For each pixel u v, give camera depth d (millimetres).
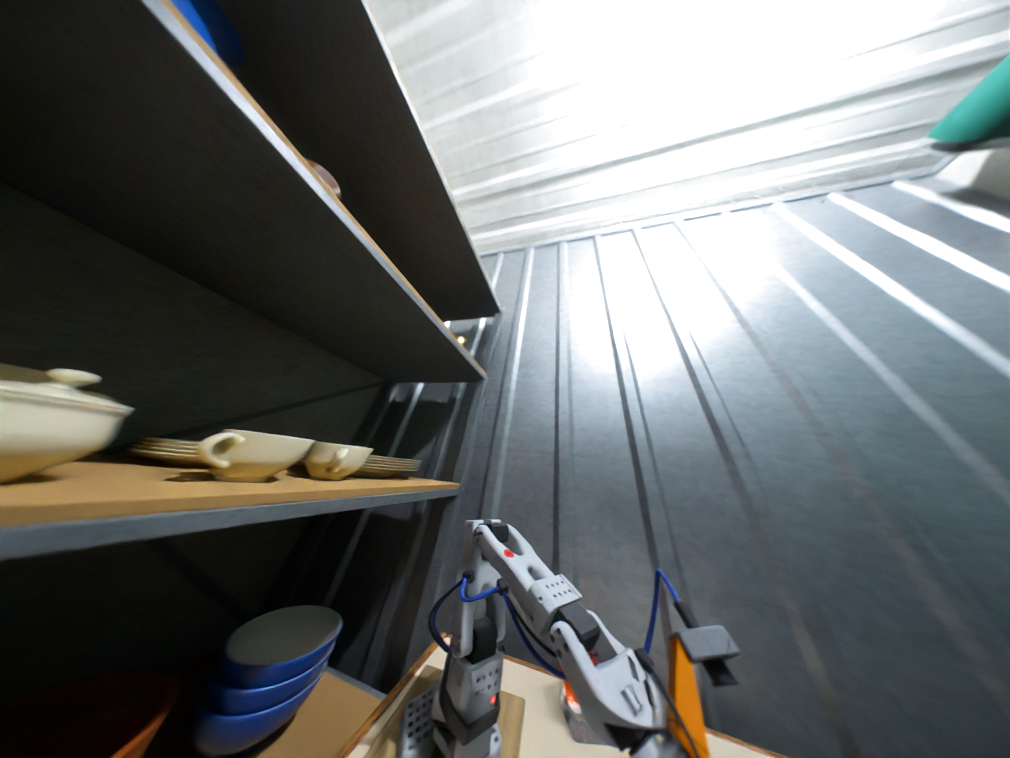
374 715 272
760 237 912
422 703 264
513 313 1016
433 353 593
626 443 580
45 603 300
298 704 311
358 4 323
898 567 368
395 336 531
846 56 802
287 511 218
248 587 485
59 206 303
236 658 343
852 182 1008
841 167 1053
